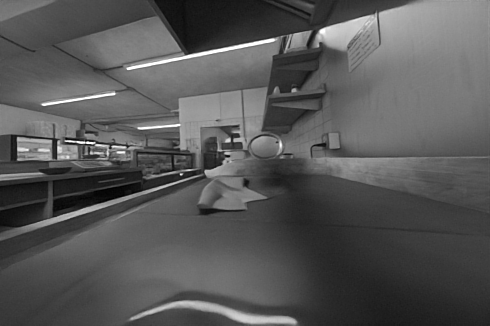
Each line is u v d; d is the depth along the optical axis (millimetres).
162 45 1688
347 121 548
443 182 203
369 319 61
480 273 82
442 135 272
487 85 217
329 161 518
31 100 3060
